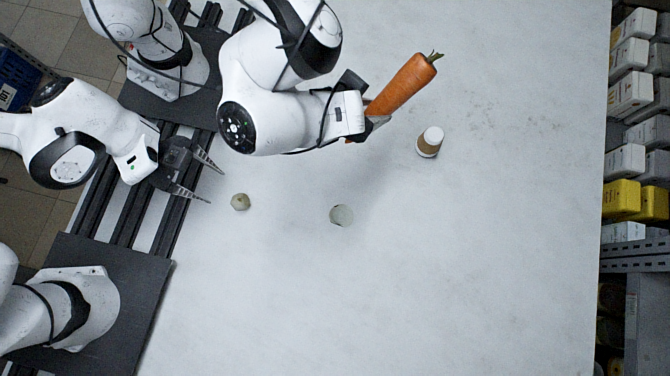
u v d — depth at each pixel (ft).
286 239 3.075
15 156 6.141
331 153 3.279
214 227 3.105
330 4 3.710
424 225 3.100
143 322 2.762
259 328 2.888
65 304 2.318
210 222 3.117
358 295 2.951
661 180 3.678
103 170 3.120
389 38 3.599
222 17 3.675
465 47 3.567
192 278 2.993
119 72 6.561
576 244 3.051
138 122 2.176
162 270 2.864
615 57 4.180
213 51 3.394
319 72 1.496
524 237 3.069
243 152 1.571
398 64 3.520
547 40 3.583
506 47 3.564
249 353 2.839
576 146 3.285
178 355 2.838
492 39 3.589
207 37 3.436
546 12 3.671
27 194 5.963
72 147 1.914
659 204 3.542
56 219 5.849
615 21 6.492
